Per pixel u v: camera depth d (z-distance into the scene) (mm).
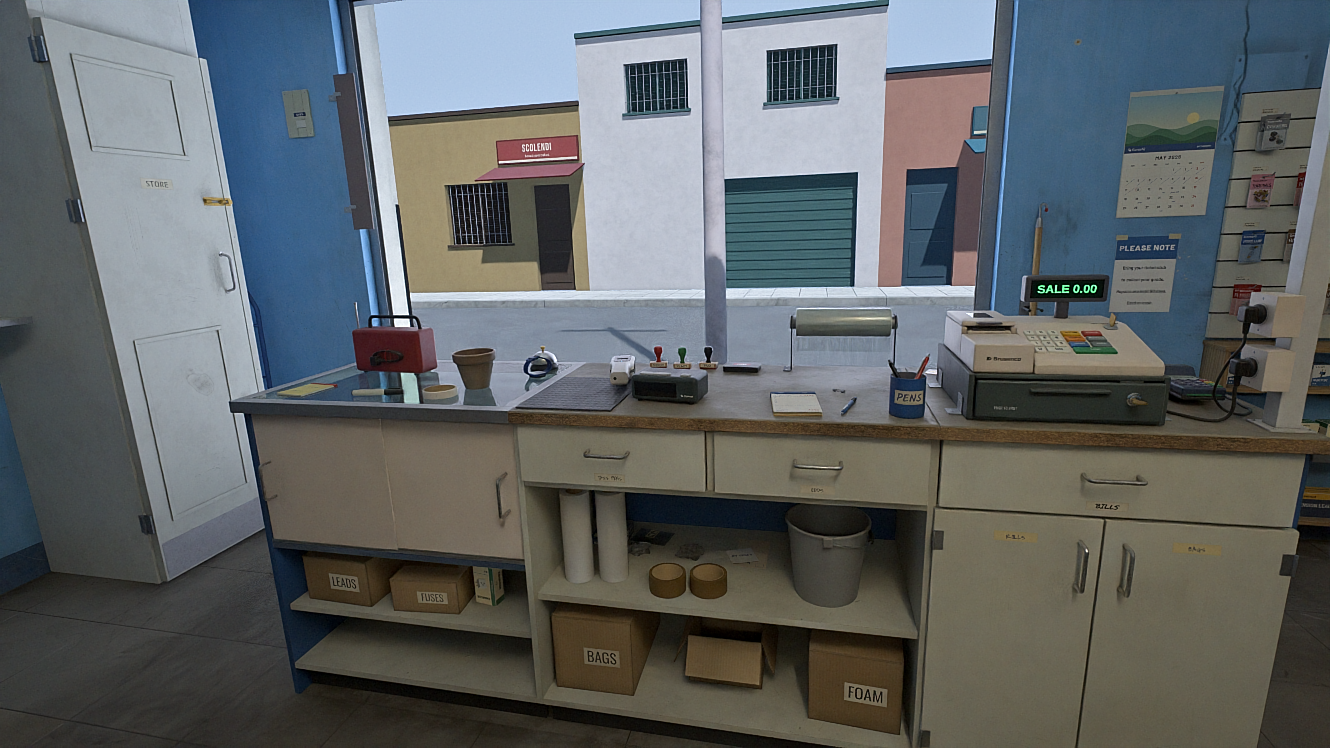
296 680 1927
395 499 1714
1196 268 2505
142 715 1872
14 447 2593
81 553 2657
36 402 2522
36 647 2210
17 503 2607
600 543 1707
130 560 2600
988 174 2654
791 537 1593
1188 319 2549
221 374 2806
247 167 3366
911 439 1337
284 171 3322
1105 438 1235
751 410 1452
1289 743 1633
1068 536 1309
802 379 1719
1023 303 2668
